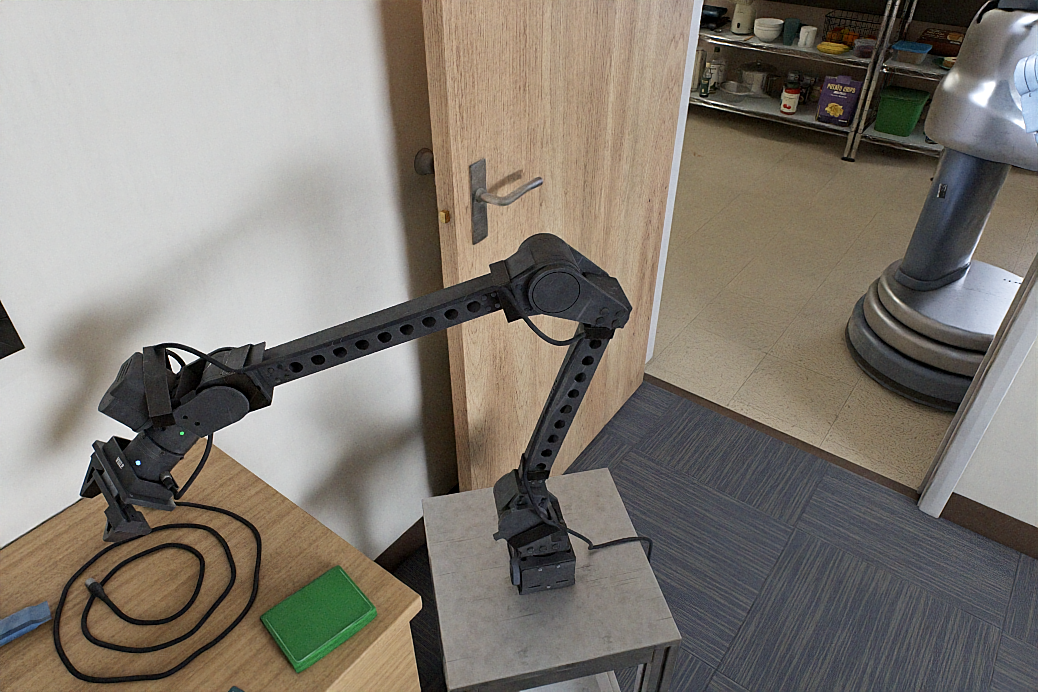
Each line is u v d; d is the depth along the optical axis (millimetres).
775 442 2181
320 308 1272
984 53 1916
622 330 2059
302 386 1308
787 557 1846
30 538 969
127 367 793
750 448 2160
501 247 1357
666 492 2022
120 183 909
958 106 1987
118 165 899
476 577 1122
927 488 1937
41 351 907
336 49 1098
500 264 806
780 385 2396
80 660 830
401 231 1370
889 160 3925
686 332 2638
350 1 1087
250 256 1111
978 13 1932
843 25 4029
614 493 1259
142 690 802
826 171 3806
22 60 777
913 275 2339
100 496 1028
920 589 1770
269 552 951
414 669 998
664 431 2219
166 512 1005
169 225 984
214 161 1003
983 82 1935
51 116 819
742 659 1625
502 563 1142
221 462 1081
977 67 1942
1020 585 1779
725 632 1678
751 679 1588
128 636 854
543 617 1066
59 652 832
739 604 1737
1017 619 1705
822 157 3959
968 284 2378
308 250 1201
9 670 821
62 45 802
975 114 1956
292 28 1025
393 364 1502
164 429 823
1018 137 1910
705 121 4414
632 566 1138
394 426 1587
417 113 1288
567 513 1223
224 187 1030
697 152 4017
